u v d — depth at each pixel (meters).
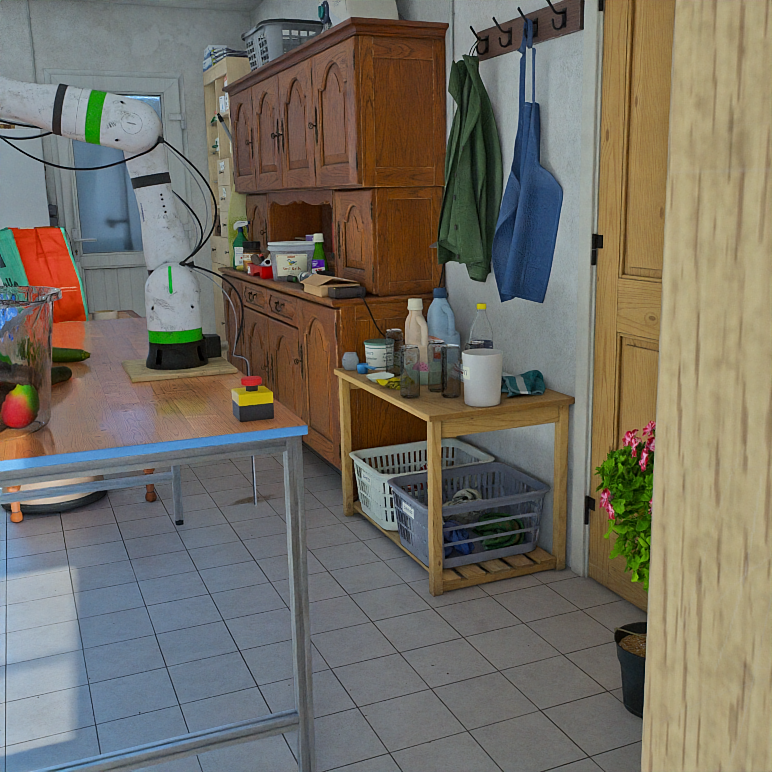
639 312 2.530
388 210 3.490
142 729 2.126
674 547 0.128
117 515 3.590
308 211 4.914
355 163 3.395
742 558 0.116
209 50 5.632
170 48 5.792
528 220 2.907
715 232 0.114
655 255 2.448
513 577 2.926
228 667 2.400
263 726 1.766
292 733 2.097
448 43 3.421
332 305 3.451
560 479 2.906
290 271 4.249
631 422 2.621
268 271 4.450
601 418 2.749
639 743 2.031
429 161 3.501
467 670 2.358
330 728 2.113
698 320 0.119
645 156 2.445
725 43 0.110
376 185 3.428
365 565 3.047
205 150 5.999
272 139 4.406
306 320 3.816
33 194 4.995
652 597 0.134
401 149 3.445
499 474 3.392
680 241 0.121
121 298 5.959
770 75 0.104
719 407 0.117
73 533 3.404
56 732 2.122
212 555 3.162
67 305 3.553
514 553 2.983
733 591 0.118
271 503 3.692
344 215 3.736
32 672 2.397
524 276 2.950
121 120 2.055
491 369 2.721
